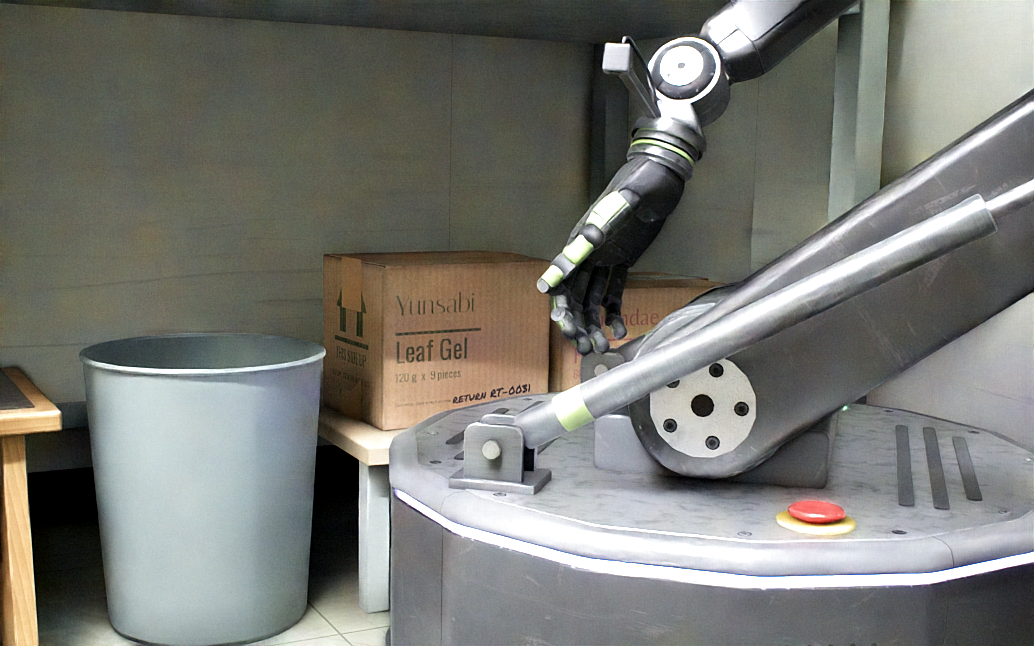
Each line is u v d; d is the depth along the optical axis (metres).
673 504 0.785
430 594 0.825
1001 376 1.286
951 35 1.322
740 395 0.794
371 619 1.248
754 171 1.625
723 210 1.688
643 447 0.858
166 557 1.136
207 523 1.132
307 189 1.652
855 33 1.324
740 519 0.754
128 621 1.169
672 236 1.796
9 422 1.059
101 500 1.168
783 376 0.786
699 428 0.805
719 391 0.798
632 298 1.420
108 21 1.503
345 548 1.472
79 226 1.520
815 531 0.728
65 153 1.501
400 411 1.304
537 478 0.817
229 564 1.147
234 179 1.604
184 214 1.579
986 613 0.736
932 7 1.343
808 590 0.700
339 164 1.668
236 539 1.145
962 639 0.729
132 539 1.144
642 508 0.774
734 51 1.073
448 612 0.801
